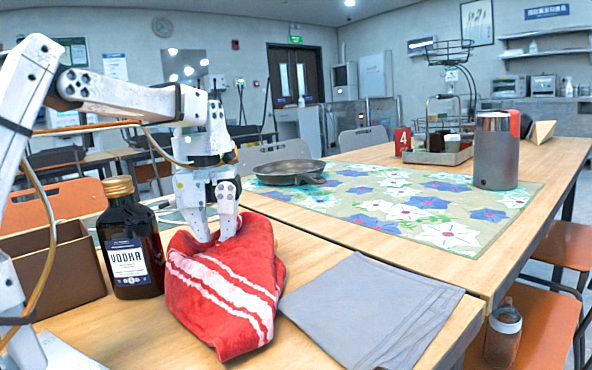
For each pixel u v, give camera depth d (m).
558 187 0.568
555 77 3.570
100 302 0.328
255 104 5.434
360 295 0.304
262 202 0.659
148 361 0.240
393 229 0.461
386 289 0.310
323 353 0.239
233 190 0.319
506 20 4.052
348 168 0.918
